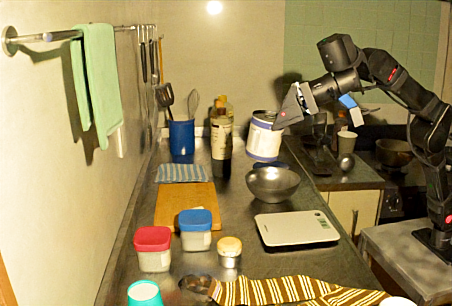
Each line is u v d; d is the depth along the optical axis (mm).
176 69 1838
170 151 1705
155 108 1346
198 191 1280
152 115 1750
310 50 1848
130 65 1190
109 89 609
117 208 969
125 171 1092
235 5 1752
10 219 396
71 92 624
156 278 871
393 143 1708
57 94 557
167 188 1301
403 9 1800
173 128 1643
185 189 1294
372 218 1492
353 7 1785
